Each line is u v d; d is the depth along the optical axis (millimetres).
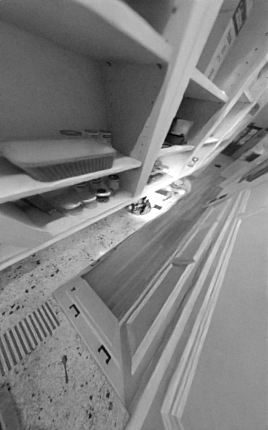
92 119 395
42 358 471
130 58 232
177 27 191
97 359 525
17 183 243
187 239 1819
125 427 388
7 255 344
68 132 349
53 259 747
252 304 462
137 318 937
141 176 496
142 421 393
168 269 1313
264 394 284
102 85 339
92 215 510
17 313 551
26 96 265
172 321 657
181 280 932
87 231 939
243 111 785
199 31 190
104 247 861
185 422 331
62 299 681
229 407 302
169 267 1341
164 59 205
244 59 414
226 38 358
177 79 234
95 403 419
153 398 428
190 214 2552
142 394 434
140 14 206
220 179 4401
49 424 381
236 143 7228
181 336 554
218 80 482
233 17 319
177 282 929
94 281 1352
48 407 401
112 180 586
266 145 3674
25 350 477
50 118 322
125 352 716
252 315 432
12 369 443
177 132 587
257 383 303
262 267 565
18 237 299
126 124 381
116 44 186
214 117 566
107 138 434
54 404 407
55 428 378
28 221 397
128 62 257
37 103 284
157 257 1692
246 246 766
